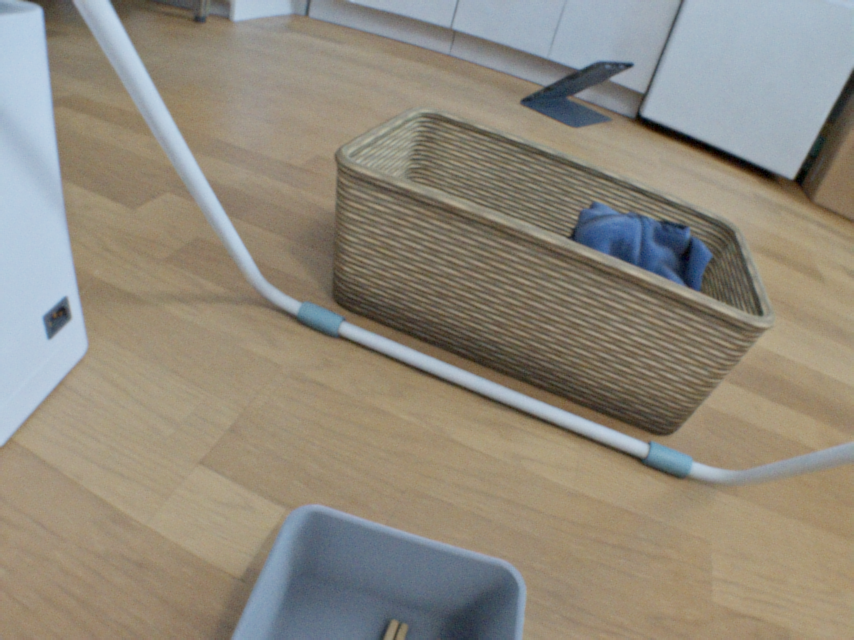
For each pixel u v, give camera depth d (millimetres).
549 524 434
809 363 754
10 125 292
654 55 1602
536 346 534
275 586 288
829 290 1022
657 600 394
